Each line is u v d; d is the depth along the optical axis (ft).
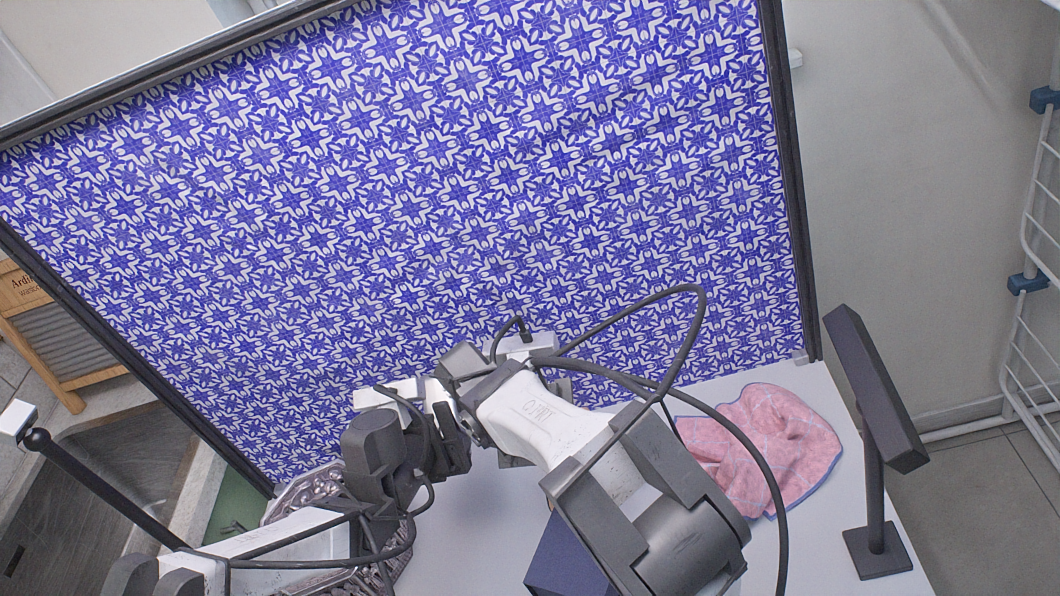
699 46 2.412
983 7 3.476
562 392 2.785
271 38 2.336
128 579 1.831
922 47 3.606
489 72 2.446
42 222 2.773
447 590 3.189
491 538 3.309
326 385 3.459
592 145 2.649
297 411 3.578
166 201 2.734
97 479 2.727
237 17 3.570
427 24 2.328
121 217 2.773
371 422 2.589
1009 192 4.225
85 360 4.546
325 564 1.969
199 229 2.827
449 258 2.973
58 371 4.597
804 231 2.870
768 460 2.903
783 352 3.430
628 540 1.470
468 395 2.198
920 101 3.808
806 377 3.352
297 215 2.802
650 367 3.462
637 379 1.983
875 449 2.180
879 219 4.323
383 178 2.707
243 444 3.738
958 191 4.207
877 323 4.916
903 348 5.096
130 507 2.844
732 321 3.278
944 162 4.069
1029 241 4.270
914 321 4.918
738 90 2.524
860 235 4.399
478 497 3.506
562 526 3.022
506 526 3.329
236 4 3.597
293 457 3.827
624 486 1.634
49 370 4.583
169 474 4.906
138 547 4.831
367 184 2.722
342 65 2.408
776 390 3.213
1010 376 5.083
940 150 4.015
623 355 3.399
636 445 1.526
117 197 2.713
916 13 3.487
